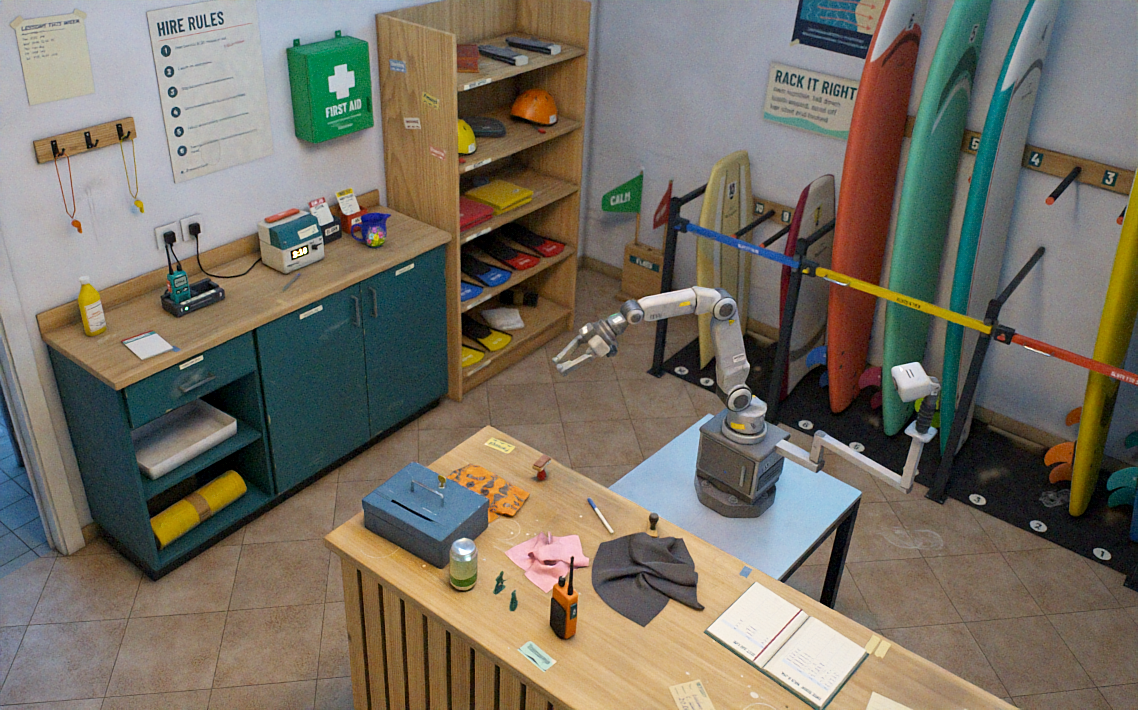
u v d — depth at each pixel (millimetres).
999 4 3929
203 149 3477
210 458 3480
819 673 2146
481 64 4094
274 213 3835
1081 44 3803
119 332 3248
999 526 4021
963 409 3913
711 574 2402
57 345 3166
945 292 4533
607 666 2145
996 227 3914
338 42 3729
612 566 2400
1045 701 3267
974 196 3664
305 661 3244
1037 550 3909
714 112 4912
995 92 3514
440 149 3968
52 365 3288
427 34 3767
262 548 3679
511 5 4530
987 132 3562
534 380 4750
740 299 5008
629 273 5419
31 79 2917
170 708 3060
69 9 2939
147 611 3389
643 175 5332
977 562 3830
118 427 3142
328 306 3634
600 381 4775
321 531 3772
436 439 4303
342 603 3466
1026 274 3993
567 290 5069
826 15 4378
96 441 3308
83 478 3528
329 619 3401
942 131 3816
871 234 4270
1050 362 4360
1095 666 3408
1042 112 3986
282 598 3473
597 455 4266
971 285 3864
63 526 3532
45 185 3066
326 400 3802
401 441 4279
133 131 3226
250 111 3581
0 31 2802
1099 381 3650
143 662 3204
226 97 3480
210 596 3464
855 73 4398
